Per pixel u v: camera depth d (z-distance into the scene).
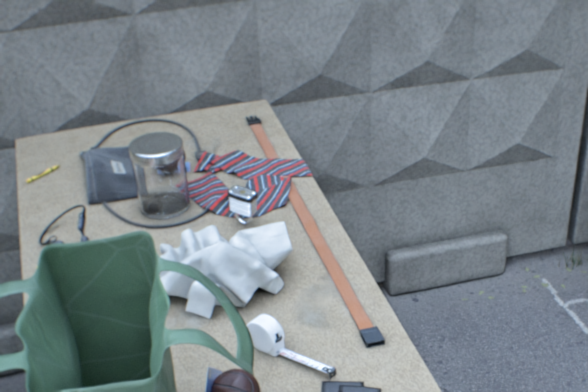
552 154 2.846
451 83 2.573
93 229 1.841
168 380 1.229
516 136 2.723
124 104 2.269
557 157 2.863
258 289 1.686
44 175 2.018
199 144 2.135
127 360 1.386
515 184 2.871
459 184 2.798
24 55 2.111
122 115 2.282
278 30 2.294
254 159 2.070
